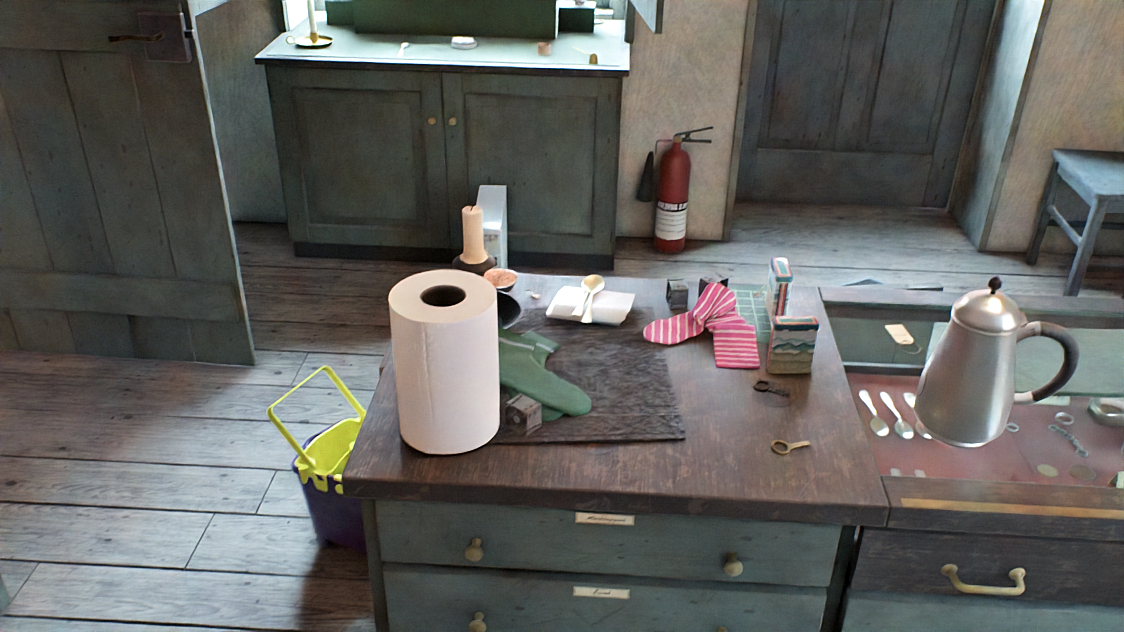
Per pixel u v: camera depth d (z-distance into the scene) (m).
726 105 3.576
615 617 1.354
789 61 3.852
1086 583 1.264
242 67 3.625
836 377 1.446
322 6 3.796
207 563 2.341
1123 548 1.230
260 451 2.702
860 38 3.787
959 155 3.986
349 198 3.495
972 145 3.902
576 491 1.227
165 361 3.078
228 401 2.900
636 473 1.253
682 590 1.319
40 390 2.938
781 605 1.321
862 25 3.761
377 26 3.482
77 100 2.636
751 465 1.270
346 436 2.404
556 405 1.346
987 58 3.763
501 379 1.401
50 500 2.523
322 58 3.243
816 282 3.572
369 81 3.267
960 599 1.306
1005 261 3.730
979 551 1.248
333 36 3.463
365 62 3.225
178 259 2.862
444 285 1.252
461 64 3.208
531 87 3.240
